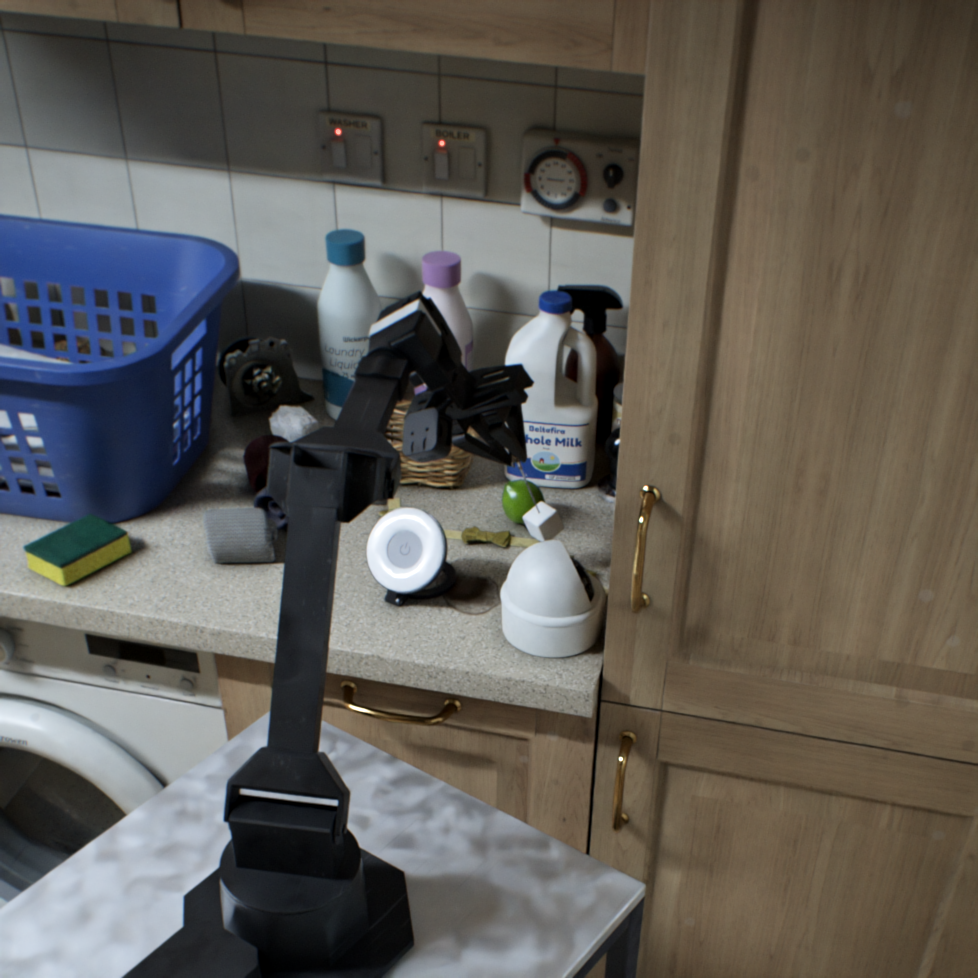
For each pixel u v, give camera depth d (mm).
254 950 1191
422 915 1299
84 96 1887
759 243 1227
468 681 1571
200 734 1825
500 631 1618
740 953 1804
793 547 1409
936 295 1219
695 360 1306
